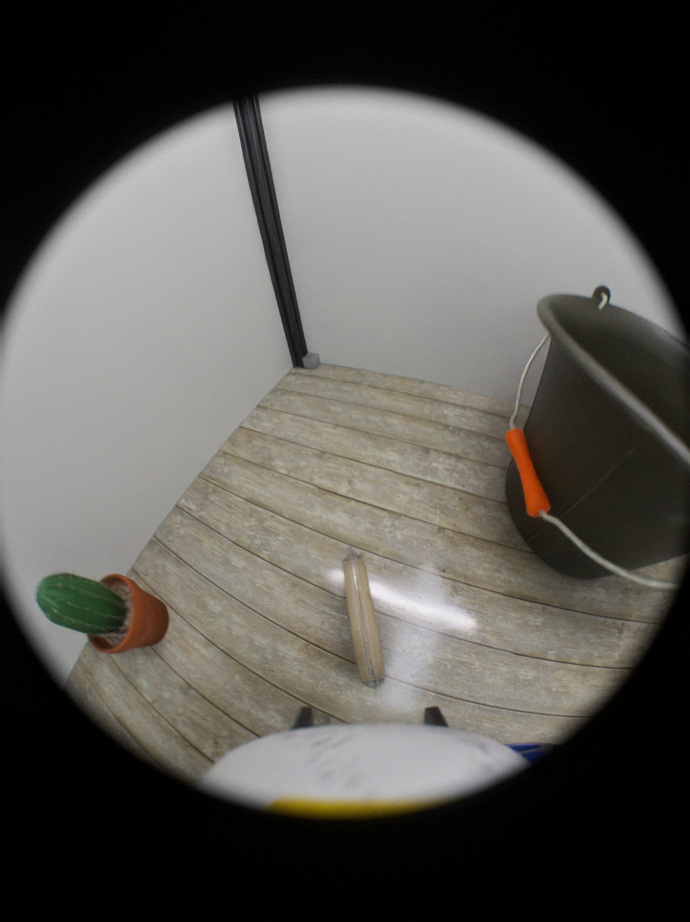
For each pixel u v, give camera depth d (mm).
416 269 331
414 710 173
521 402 415
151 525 317
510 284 284
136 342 238
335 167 246
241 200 279
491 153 163
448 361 429
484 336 363
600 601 194
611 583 202
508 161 162
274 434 430
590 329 211
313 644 226
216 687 196
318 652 221
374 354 488
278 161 253
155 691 185
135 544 294
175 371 302
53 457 176
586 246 189
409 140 187
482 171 187
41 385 151
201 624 242
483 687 175
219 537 316
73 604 133
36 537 161
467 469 344
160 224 199
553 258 226
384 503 326
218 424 406
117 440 248
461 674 188
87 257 147
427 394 457
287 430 433
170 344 282
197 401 353
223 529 323
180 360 304
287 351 529
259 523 325
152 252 209
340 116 180
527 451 228
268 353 474
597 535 153
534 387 381
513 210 207
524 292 281
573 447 157
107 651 156
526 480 211
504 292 297
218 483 375
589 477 146
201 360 337
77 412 194
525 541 257
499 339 354
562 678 157
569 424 158
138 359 247
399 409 437
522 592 228
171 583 275
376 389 480
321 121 191
